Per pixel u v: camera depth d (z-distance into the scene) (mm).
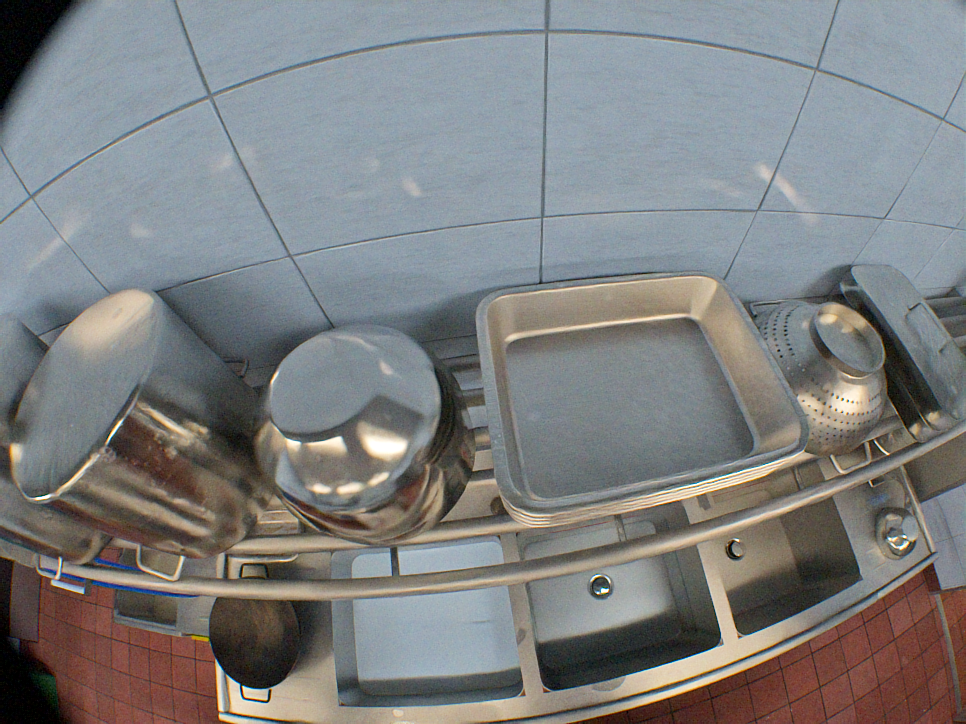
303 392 306
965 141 327
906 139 342
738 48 268
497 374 391
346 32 223
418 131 312
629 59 279
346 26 219
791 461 440
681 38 262
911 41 223
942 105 286
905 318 463
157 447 250
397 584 367
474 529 404
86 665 1082
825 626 798
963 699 941
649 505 354
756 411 401
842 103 310
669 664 810
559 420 416
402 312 513
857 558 914
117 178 245
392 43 241
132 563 1281
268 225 355
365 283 457
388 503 313
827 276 590
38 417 204
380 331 371
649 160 374
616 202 417
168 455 263
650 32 257
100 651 1176
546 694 780
